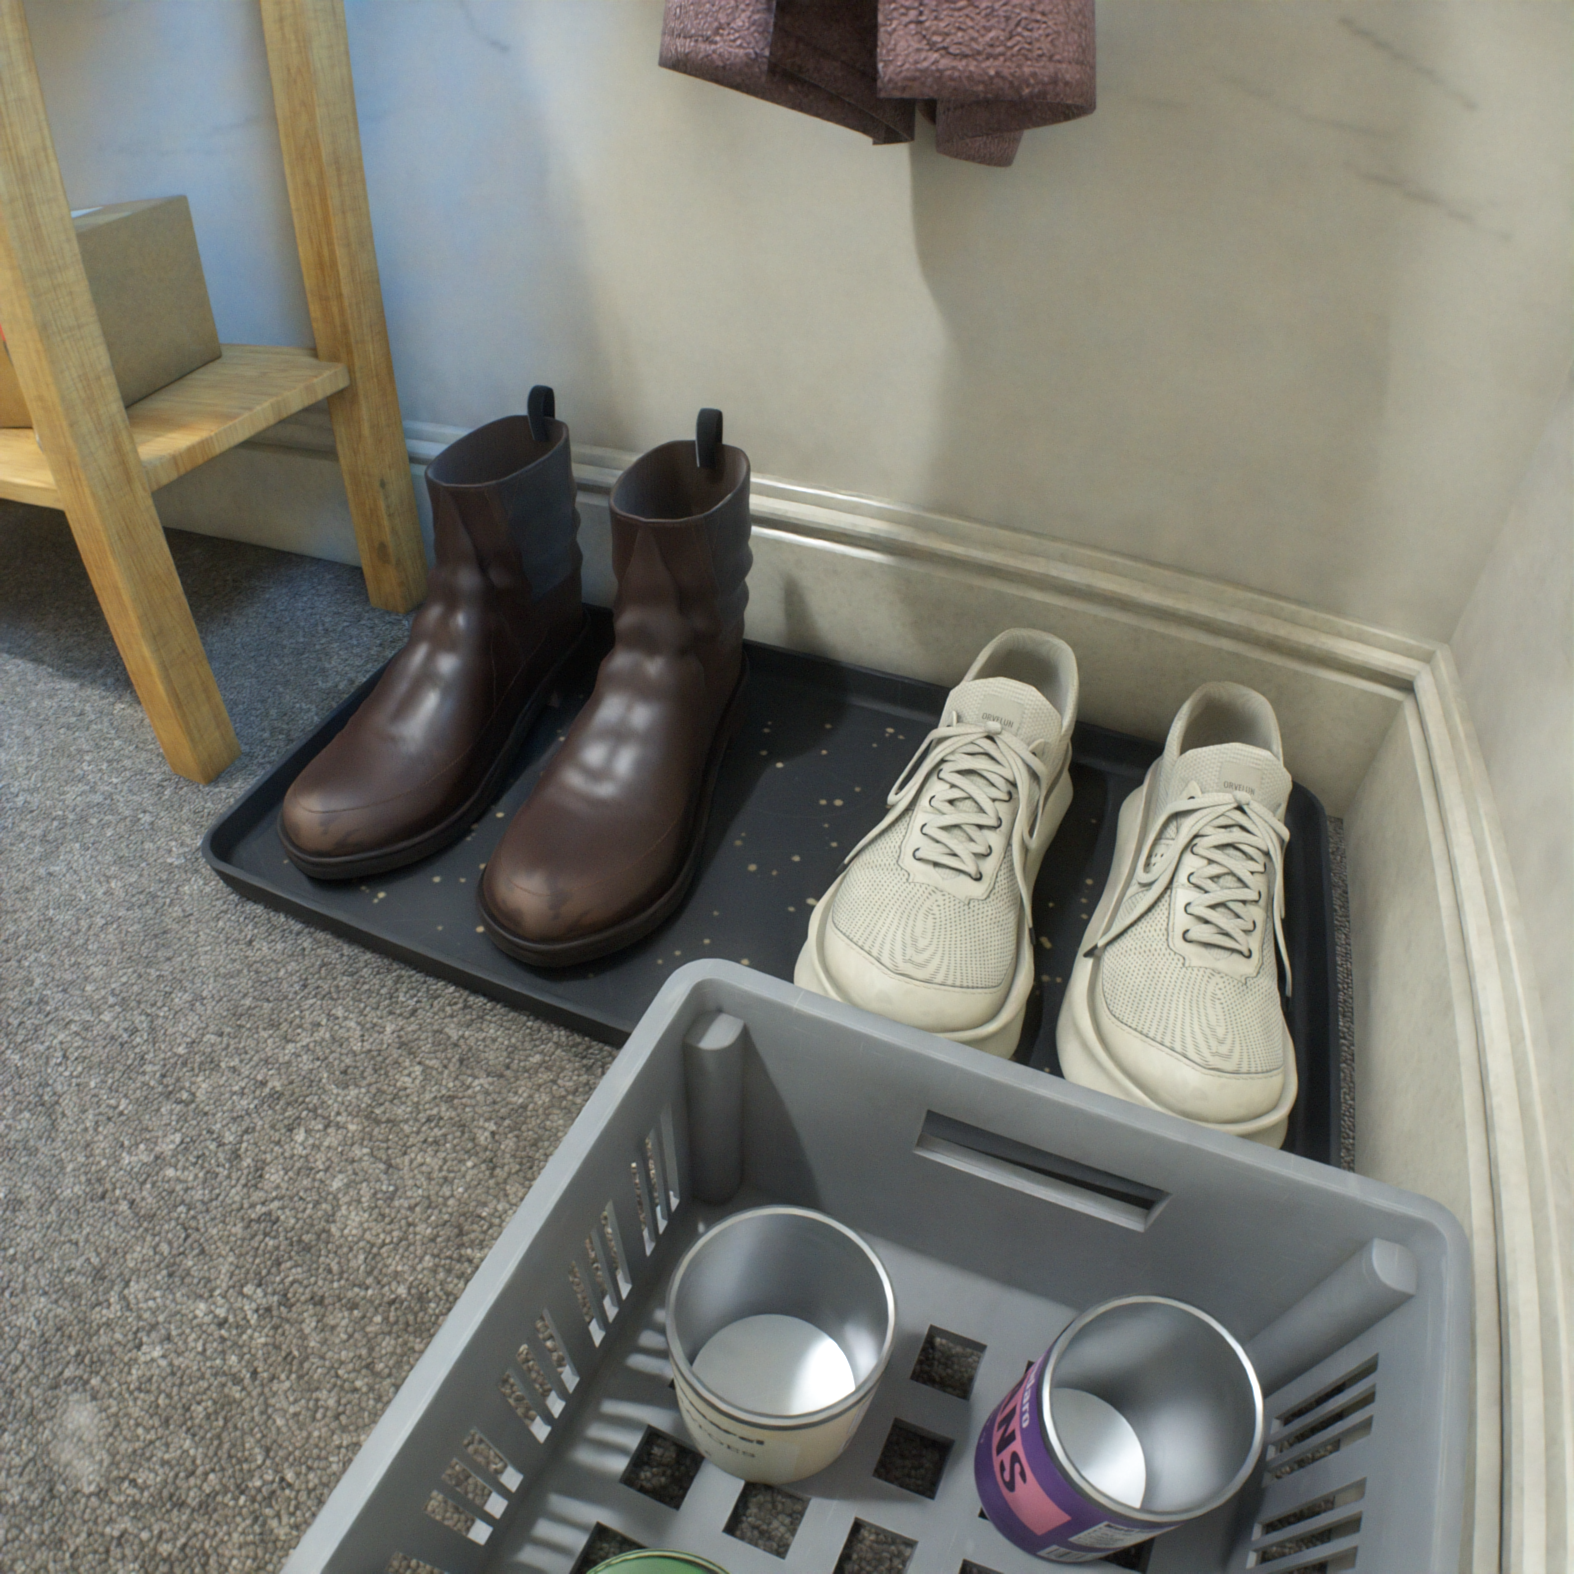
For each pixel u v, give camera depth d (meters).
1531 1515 0.215
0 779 0.635
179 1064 0.473
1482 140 0.373
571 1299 0.307
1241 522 0.558
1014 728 0.513
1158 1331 0.301
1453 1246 0.256
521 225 0.607
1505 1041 0.344
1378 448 0.495
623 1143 0.310
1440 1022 0.398
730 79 0.357
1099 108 0.443
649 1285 0.393
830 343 0.589
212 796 0.627
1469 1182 0.326
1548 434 0.439
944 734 0.516
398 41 0.543
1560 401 0.428
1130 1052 0.433
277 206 0.658
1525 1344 0.255
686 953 0.539
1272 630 0.576
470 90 0.553
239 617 0.796
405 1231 0.417
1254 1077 0.411
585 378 0.669
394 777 0.564
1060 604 0.625
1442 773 0.477
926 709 0.696
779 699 0.710
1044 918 0.563
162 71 0.607
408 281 0.665
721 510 0.541
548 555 0.623
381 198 0.627
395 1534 0.225
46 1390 0.342
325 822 0.540
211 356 0.668
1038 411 0.567
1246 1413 0.265
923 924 0.469
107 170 0.685
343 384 0.654
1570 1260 0.262
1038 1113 0.307
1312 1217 0.284
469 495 0.562
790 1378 0.363
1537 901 0.367
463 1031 0.500
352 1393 0.360
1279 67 0.394
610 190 0.571
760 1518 0.334
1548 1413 0.233
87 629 0.786
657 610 0.550
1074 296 0.514
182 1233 0.405
